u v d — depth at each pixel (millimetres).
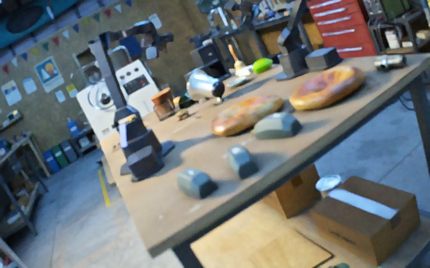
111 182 3552
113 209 3313
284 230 1524
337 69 997
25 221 3515
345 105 860
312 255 1271
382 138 2269
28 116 6471
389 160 1995
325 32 3319
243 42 6044
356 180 1353
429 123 967
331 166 2274
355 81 886
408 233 1105
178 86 7583
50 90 6595
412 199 1090
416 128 2152
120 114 1173
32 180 6611
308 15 4185
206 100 1660
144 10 7135
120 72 3792
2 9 5622
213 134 1137
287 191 1563
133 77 3779
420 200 1539
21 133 6302
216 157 938
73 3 6372
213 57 1972
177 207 762
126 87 3722
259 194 765
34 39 6361
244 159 745
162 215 757
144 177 1033
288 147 792
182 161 1030
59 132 6749
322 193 1471
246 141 947
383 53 2718
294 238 1419
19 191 4379
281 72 1473
